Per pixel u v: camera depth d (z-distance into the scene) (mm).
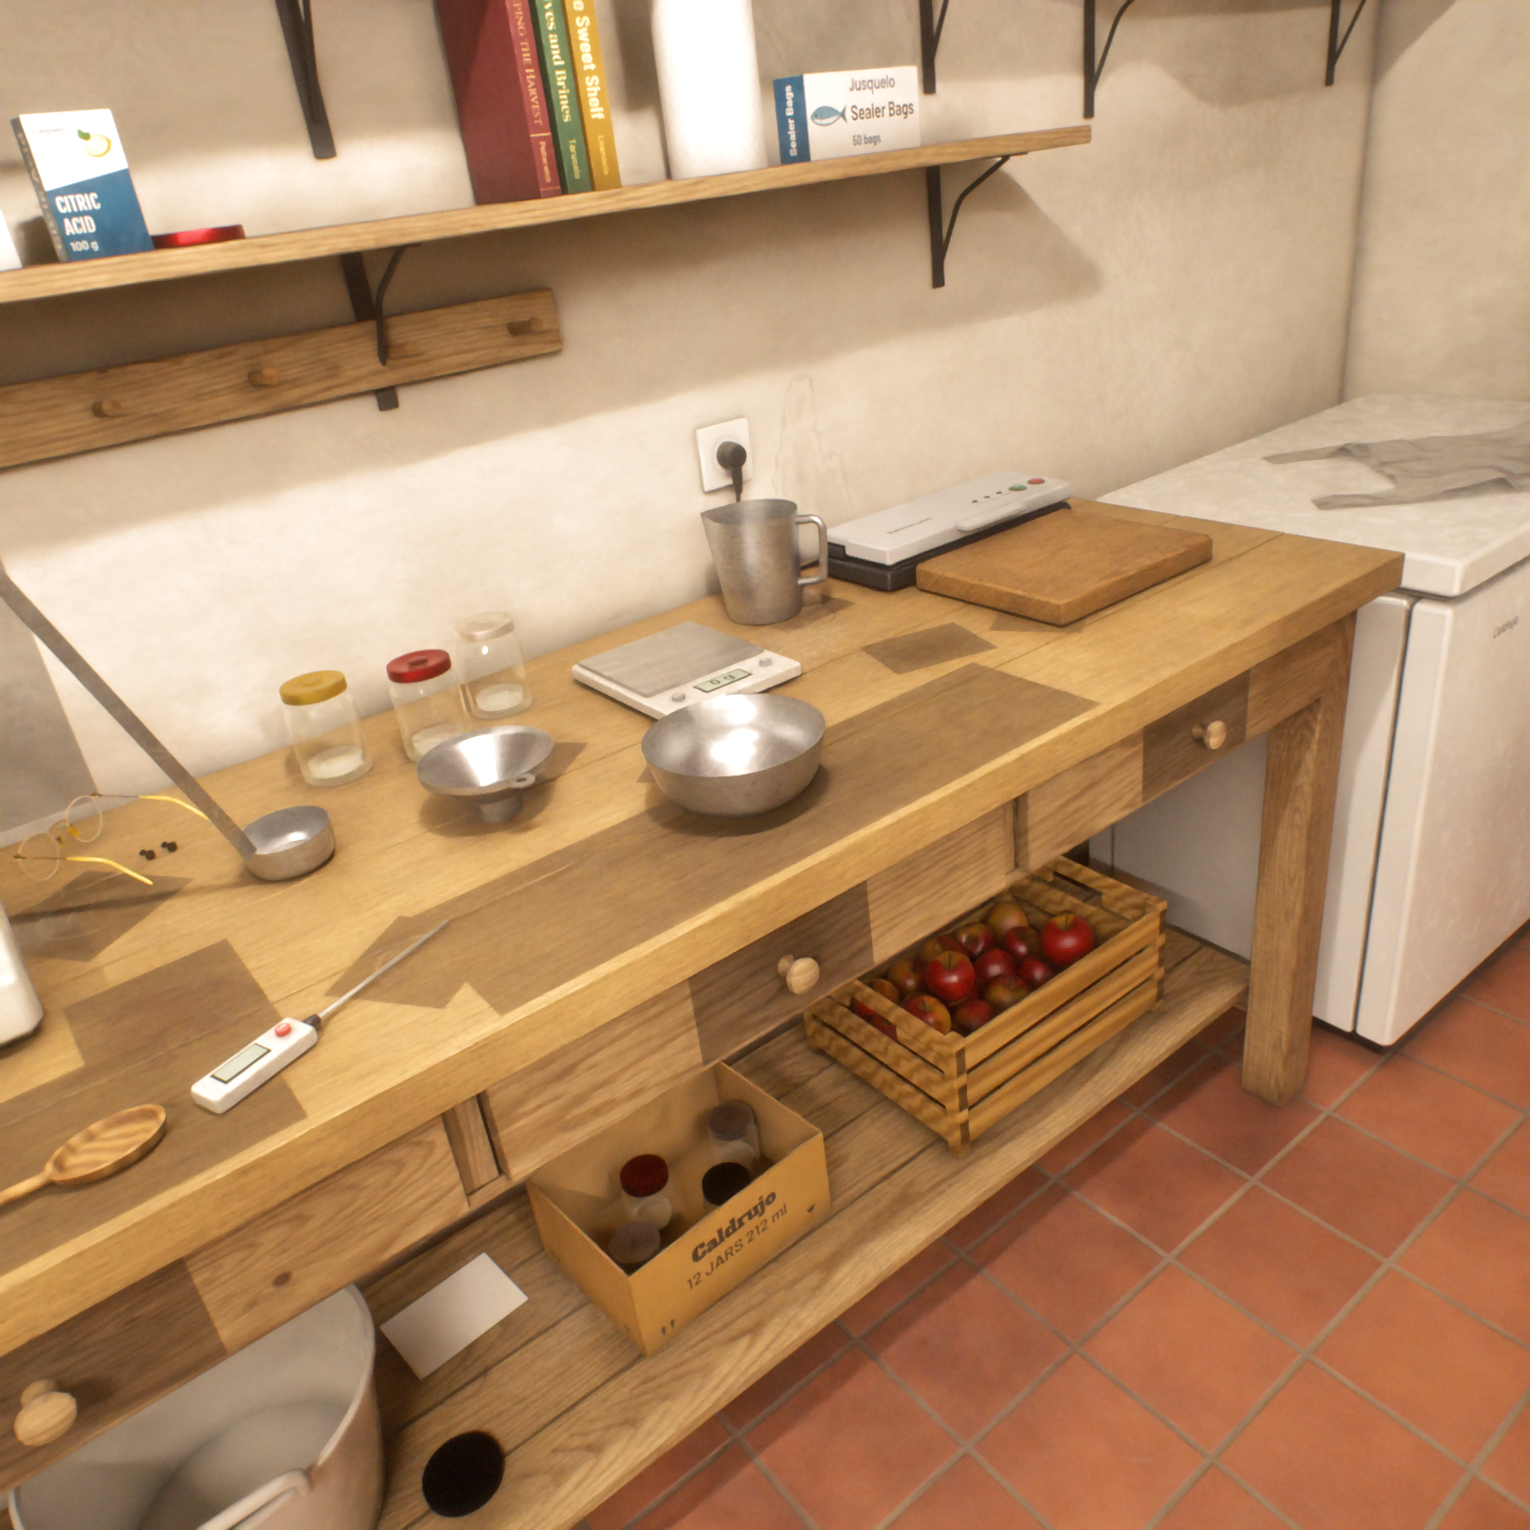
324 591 1356
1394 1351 1503
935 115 1684
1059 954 1765
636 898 998
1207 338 2212
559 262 1412
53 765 1238
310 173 1223
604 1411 1333
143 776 1296
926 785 1114
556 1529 1227
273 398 1246
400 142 1267
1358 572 1468
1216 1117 1879
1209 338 2216
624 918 973
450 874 1067
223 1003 931
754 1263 1475
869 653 1415
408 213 1293
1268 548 1581
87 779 1262
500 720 1363
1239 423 2354
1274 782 1667
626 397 1517
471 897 1029
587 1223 1569
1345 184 2336
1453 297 2319
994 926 1928
